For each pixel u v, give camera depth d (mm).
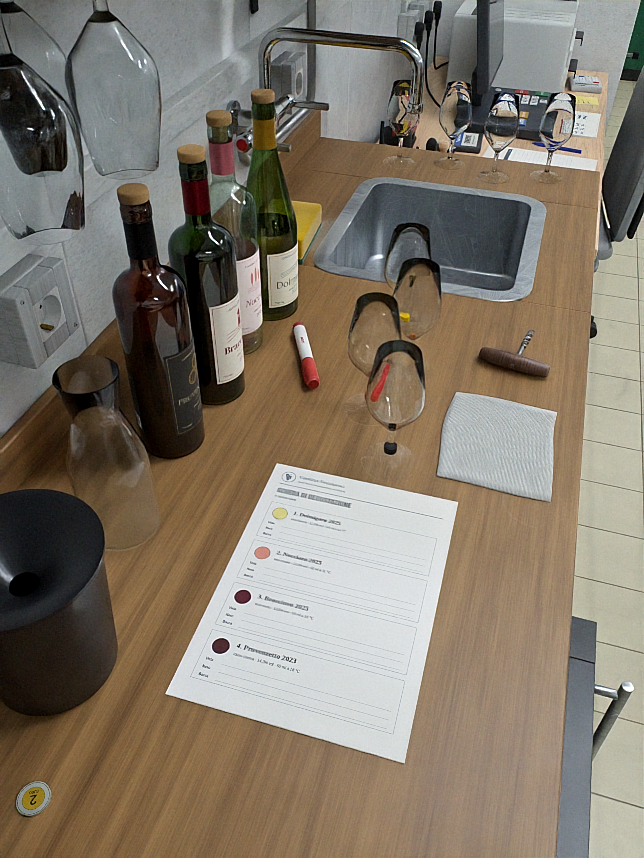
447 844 547
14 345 737
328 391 949
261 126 910
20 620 515
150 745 600
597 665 1678
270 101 893
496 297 1121
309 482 824
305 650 666
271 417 909
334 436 884
